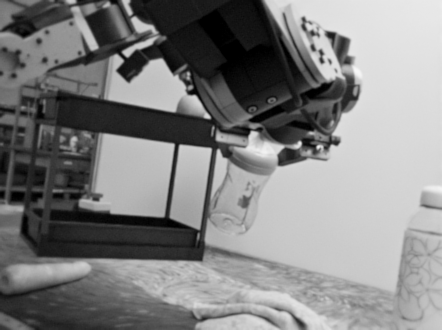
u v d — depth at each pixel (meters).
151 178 1.546
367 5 1.207
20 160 5.223
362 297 1.038
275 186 1.310
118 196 1.617
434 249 0.658
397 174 1.142
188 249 1.144
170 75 1.532
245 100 0.351
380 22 1.187
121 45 0.636
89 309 0.728
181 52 0.325
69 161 5.038
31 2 7.466
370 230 1.167
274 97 0.351
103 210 1.559
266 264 1.239
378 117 1.174
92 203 1.531
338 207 1.213
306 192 1.261
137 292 0.846
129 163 1.601
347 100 0.545
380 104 1.174
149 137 1.077
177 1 0.301
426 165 1.109
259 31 0.314
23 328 0.627
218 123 0.367
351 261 1.186
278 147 1.313
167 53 0.686
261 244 1.321
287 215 1.285
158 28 0.315
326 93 0.400
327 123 0.477
